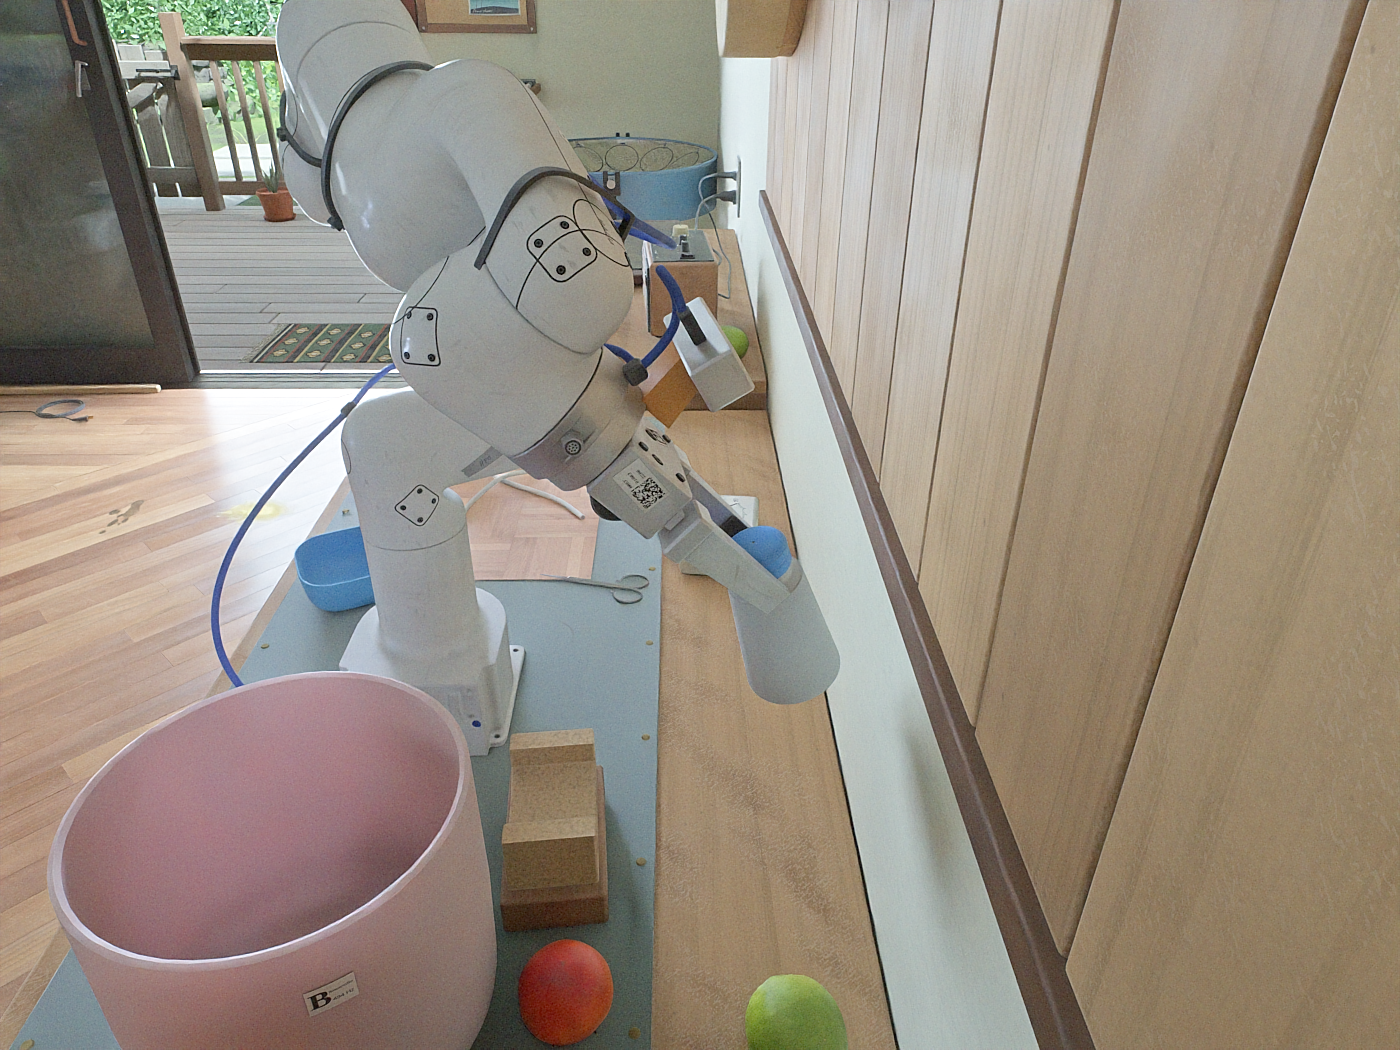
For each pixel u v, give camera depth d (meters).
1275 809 0.184
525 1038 0.578
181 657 2.152
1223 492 0.201
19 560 2.487
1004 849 0.323
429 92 0.461
